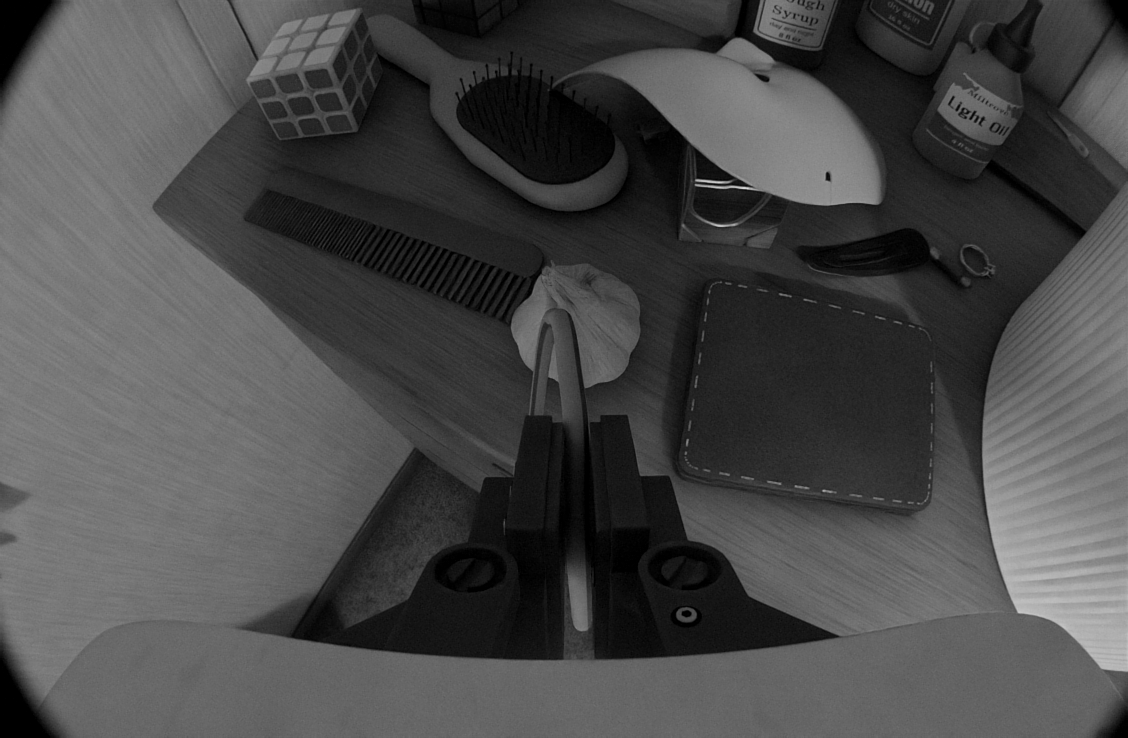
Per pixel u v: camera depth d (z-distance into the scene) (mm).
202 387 482
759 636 59
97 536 397
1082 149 315
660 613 64
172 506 500
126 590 458
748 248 272
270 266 274
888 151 299
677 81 227
